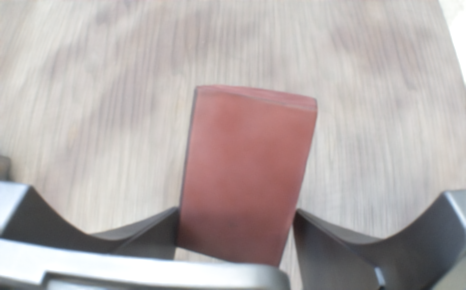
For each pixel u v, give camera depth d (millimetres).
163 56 372
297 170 119
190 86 360
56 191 319
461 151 342
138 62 369
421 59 381
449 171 334
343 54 378
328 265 96
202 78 363
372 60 377
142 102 353
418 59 381
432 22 404
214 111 121
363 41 386
